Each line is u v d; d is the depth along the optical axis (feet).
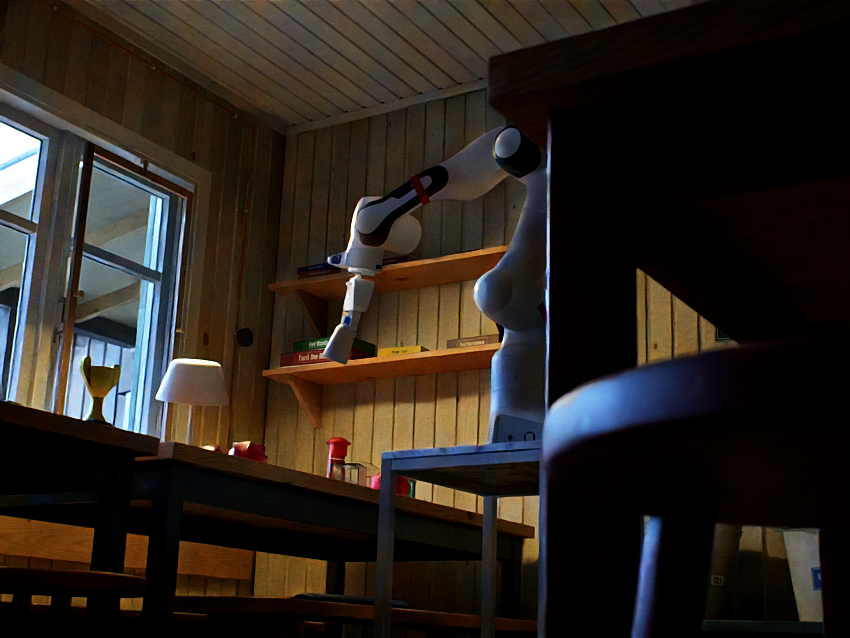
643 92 2.501
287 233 15.153
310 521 9.055
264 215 15.046
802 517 1.836
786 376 1.148
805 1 2.246
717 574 10.319
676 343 12.028
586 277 2.459
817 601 9.696
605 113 2.532
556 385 2.434
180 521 7.819
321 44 13.451
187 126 13.945
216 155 14.337
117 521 7.348
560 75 2.497
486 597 8.491
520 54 2.565
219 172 14.350
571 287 2.471
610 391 1.327
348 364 13.212
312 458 14.065
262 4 12.659
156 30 13.275
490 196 13.644
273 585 13.904
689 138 2.442
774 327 3.693
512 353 7.944
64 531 11.629
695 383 1.217
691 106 2.458
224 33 13.287
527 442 7.107
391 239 8.893
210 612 7.137
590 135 2.538
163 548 7.667
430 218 14.018
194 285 13.707
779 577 10.909
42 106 12.083
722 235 3.324
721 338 11.748
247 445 9.267
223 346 14.095
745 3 2.311
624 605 2.301
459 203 13.850
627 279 2.507
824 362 1.127
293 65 13.960
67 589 5.460
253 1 12.606
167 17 12.991
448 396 13.276
